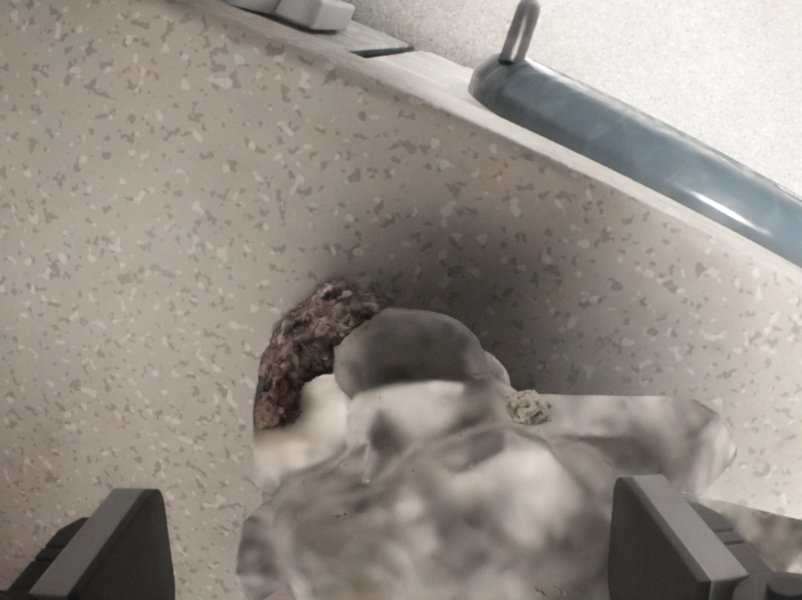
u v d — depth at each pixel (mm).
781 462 180
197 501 205
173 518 208
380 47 745
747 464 181
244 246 180
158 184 177
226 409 194
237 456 198
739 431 179
